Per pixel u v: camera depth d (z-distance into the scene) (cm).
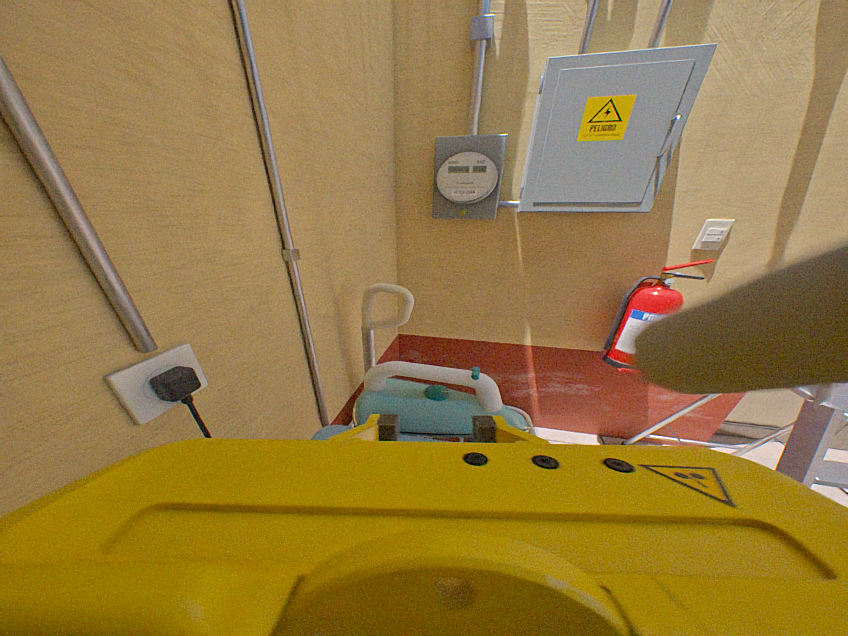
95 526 6.5
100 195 25.7
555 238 103.2
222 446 10.3
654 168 79.9
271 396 52.3
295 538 6.4
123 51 26.0
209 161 35.1
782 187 84.4
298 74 48.3
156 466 8.9
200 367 37.6
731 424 141.3
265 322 48.3
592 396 133.4
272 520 7.0
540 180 86.5
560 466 8.9
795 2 67.7
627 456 9.5
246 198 41.2
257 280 45.3
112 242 27.0
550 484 8.0
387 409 46.2
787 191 84.6
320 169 58.0
